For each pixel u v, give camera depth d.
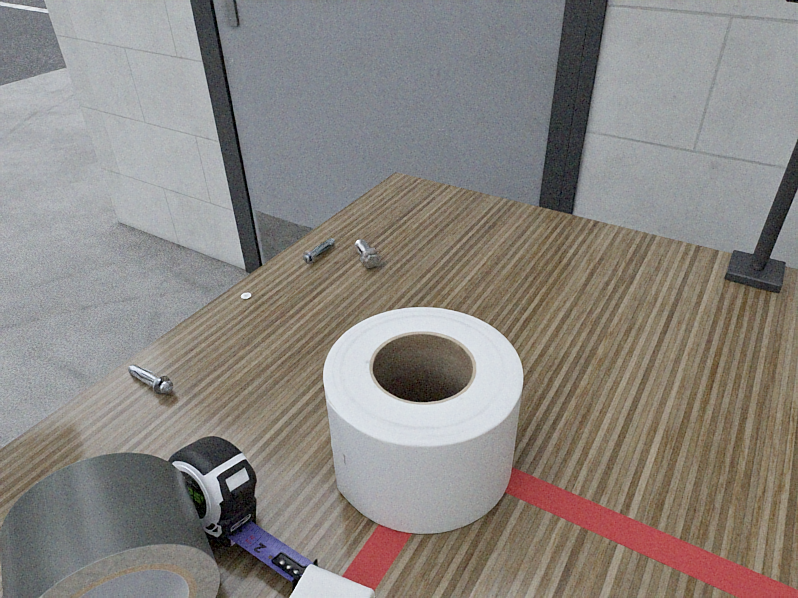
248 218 2.062
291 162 1.825
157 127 2.085
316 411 0.571
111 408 0.578
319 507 0.486
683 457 0.520
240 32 1.667
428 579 0.436
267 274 0.760
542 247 0.801
